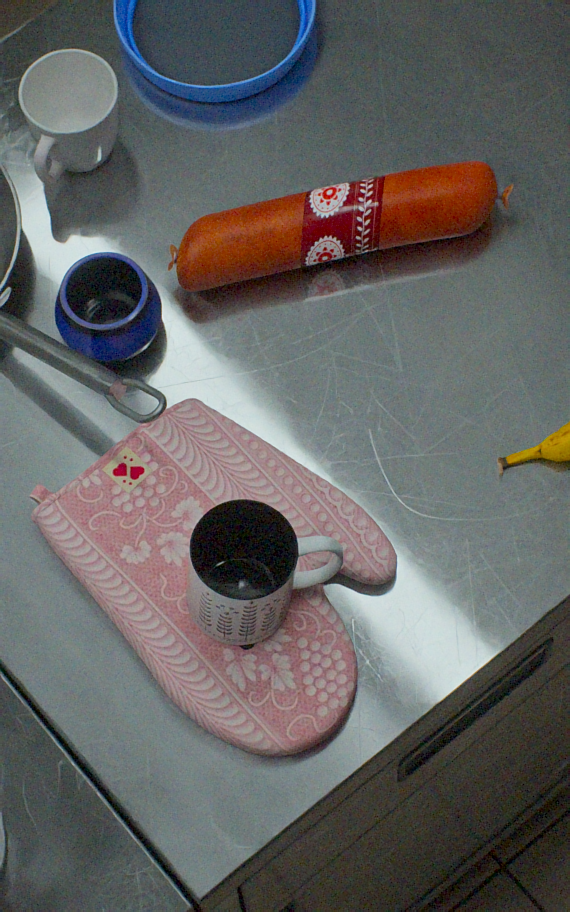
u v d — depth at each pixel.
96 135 1.849
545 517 1.768
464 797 2.084
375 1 1.980
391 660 1.724
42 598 1.758
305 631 1.707
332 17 1.974
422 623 1.736
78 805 1.687
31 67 1.859
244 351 1.841
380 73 1.948
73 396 1.830
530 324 1.840
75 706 1.720
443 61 1.950
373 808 1.824
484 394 1.815
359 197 1.825
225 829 1.675
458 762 1.942
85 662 1.734
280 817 1.677
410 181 1.830
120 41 1.973
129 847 1.672
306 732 1.676
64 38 1.977
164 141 1.928
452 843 2.225
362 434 1.805
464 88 1.938
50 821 1.683
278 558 1.702
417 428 1.805
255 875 1.711
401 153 1.913
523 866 2.541
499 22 1.965
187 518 1.749
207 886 1.657
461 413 1.809
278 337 1.845
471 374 1.823
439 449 1.797
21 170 1.922
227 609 1.635
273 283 1.866
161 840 1.673
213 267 1.819
